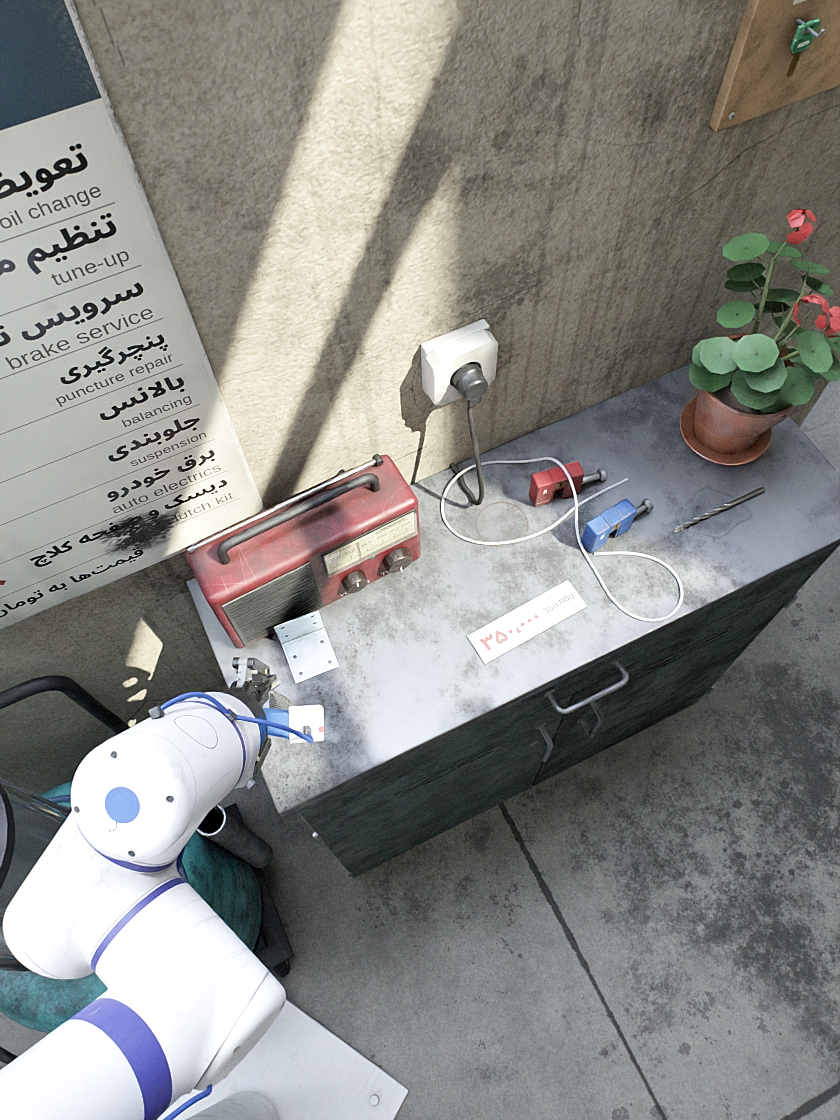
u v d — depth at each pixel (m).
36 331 0.727
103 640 1.216
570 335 1.110
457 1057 1.738
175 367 0.834
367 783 1.165
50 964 0.733
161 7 0.568
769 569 1.161
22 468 0.854
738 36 0.811
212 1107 1.491
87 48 0.563
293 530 1.023
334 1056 1.735
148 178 0.665
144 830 0.672
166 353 0.814
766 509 1.203
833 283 1.317
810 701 2.044
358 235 0.808
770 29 0.808
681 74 0.824
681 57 0.806
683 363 1.313
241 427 0.964
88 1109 0.575
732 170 0.980
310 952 1.833
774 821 1.924
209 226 0.726
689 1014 1.759
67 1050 0.599
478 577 1.169
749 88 0.861
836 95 0.953
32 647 1.147
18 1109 0.554
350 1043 1.755
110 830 0.676
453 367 0.989
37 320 0.719
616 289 1.071
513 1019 1.765
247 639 1.099
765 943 1.814
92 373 0.793
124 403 0.843
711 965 1.798
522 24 0.701
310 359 0.922
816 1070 1.709
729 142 0.937
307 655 1.124
